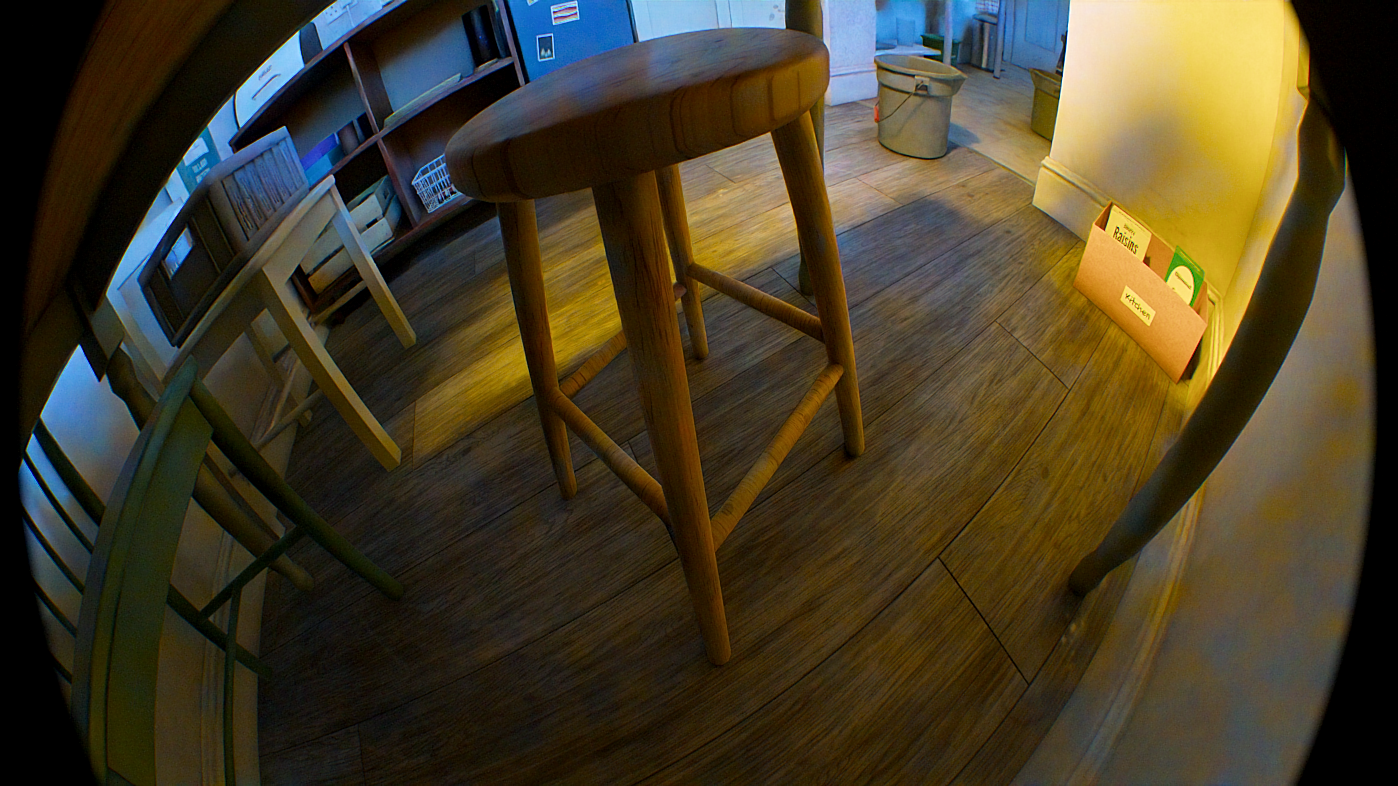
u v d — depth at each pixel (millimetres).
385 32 934
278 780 300
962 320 677
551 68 1112
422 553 567
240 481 514
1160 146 448
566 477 558
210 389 515
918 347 656
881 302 737
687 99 160
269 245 389
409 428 752
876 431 574
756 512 535
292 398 795
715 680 418
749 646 435
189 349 327
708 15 1231
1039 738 283
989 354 618
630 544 536
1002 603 391
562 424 497
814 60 189
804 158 293
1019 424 527
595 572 518
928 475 516
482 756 380
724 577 490
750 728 380
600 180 181
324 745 362
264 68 589
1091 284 633
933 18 1952
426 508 621
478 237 1276
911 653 391
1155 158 477
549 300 923
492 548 559
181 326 310
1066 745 224
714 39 282
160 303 259
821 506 523
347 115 1014
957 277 751
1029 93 1794
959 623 394
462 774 364
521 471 638
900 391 608
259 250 379
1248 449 151
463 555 557
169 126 118
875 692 376
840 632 424
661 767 367
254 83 581
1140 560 333
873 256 828
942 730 331
